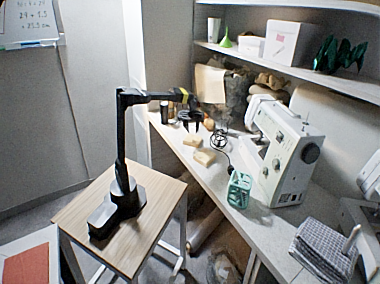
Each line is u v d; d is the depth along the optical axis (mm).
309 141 663
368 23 778
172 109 1351
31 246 615
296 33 806
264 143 1007
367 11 577
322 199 845
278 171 725
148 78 1363
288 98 1133
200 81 1366
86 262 1343
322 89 907
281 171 709
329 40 763
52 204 1711
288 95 1123
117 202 841
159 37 1298
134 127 1931
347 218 685
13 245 610
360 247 603
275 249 655
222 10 1465
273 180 749
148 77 1360
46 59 1353
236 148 1129
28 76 1328
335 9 710
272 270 622
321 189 894
